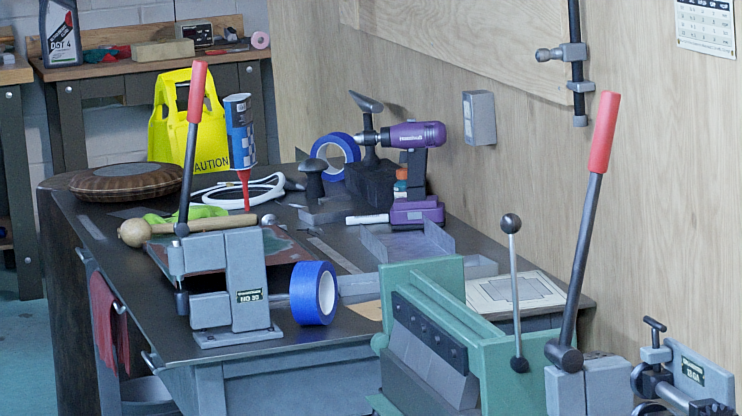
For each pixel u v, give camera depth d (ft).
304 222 15.541
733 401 7.938
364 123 16.491
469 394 10.422
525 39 13.073
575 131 12.587
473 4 14.037
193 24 27.613
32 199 26.050
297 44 19.860
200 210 15.606
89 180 16.917
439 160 15.578
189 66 26.602
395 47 16.393
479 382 10.424
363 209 15.844
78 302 19.255
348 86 18.077
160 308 13.270
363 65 17.466
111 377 17.629
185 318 12.966
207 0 28.499
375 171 16.278
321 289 12.664
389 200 15.844
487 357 9.920
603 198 12.263
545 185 13.262
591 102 12.254
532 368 9.989
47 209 19.277
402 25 15.857
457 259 11.736
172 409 18.378
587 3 12.109
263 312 12.357
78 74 26.251
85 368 19.374
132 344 19.277
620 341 12.291
